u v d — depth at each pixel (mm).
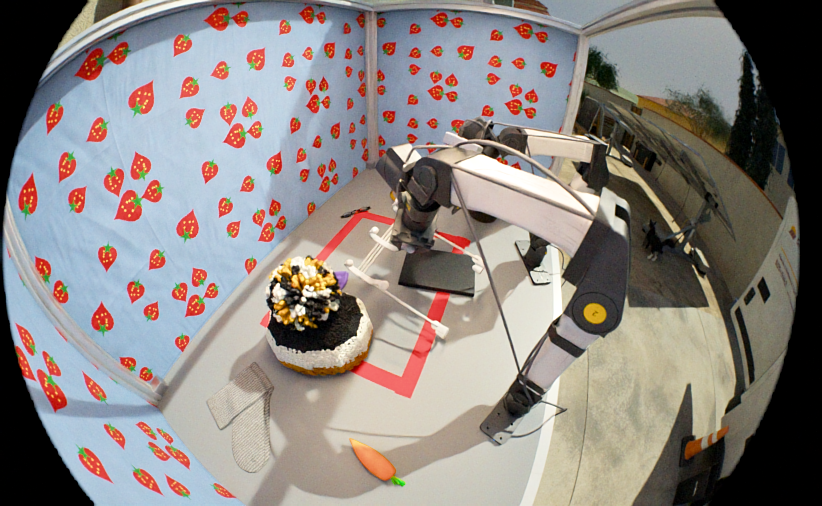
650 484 408
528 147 517
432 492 320
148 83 232
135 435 160
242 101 494
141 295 356
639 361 1132
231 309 614
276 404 441
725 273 1530
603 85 6787
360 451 358
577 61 581
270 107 591
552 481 722
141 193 319
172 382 412
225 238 595
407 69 911
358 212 959
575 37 538
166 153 352
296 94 660
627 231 159
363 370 521
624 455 682
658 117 3754
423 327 608
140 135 271
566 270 208
